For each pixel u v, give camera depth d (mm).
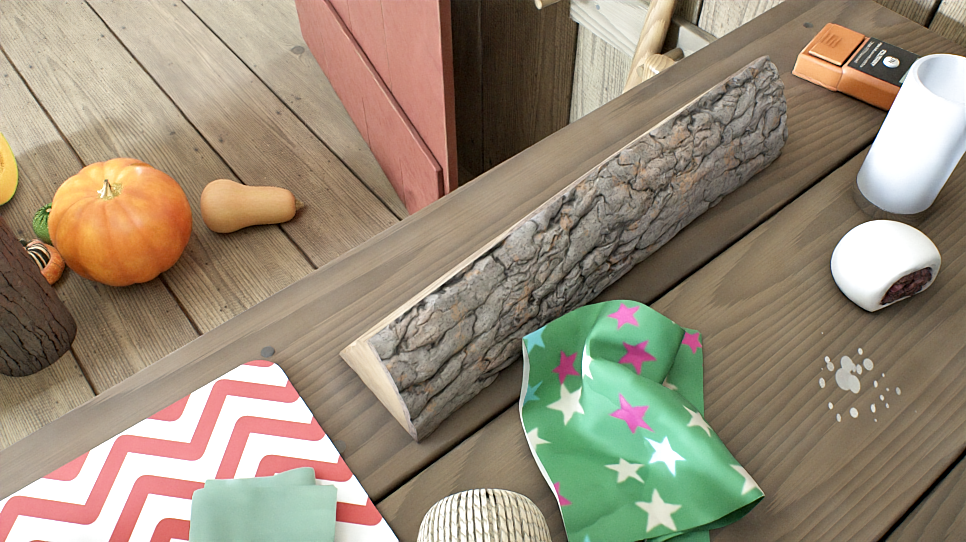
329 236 1807
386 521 495
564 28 1356
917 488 504
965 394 545
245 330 586
